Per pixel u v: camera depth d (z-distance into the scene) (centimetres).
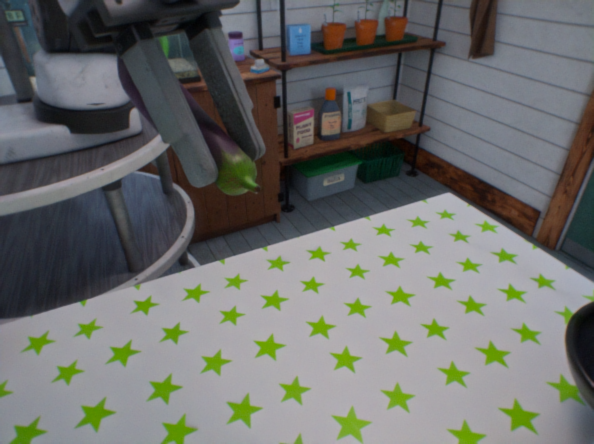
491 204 218.6
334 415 50.9
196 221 190.4
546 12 169.0
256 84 170.4
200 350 59.2
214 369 56.6
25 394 53.8
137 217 95.6
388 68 248.7
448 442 48.0
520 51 183.3
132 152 70.3
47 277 78.9
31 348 59.9
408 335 61.0
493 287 69.0
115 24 24.6
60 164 66.8
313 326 62.5
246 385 54.5
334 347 59.3
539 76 178.7
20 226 93.2
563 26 164.7
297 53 194.5
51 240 88.7
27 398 53.3
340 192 241.1
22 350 59.6
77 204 100.7
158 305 66.7
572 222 183.1
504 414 50.7
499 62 194.0
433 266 73.6
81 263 82.2
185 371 56.4
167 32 30.6
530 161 193.5
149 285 70.6
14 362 57.9
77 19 25.4
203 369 56.6
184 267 116.9
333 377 55.3
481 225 83.8
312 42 217.1
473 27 194.1
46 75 65.4
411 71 247.0
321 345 59.6
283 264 74.6
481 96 208.0
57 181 62.1
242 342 60.3
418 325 62.5
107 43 27.3
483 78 204.2
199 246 200.1
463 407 51.5
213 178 29.3
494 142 208.4
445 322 62.9
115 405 52.4
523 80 185.8
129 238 75.6
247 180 29.8
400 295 67.7
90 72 68.1
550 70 173.7
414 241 79.7
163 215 96.2
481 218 85.9
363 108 233.0
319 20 214.7
